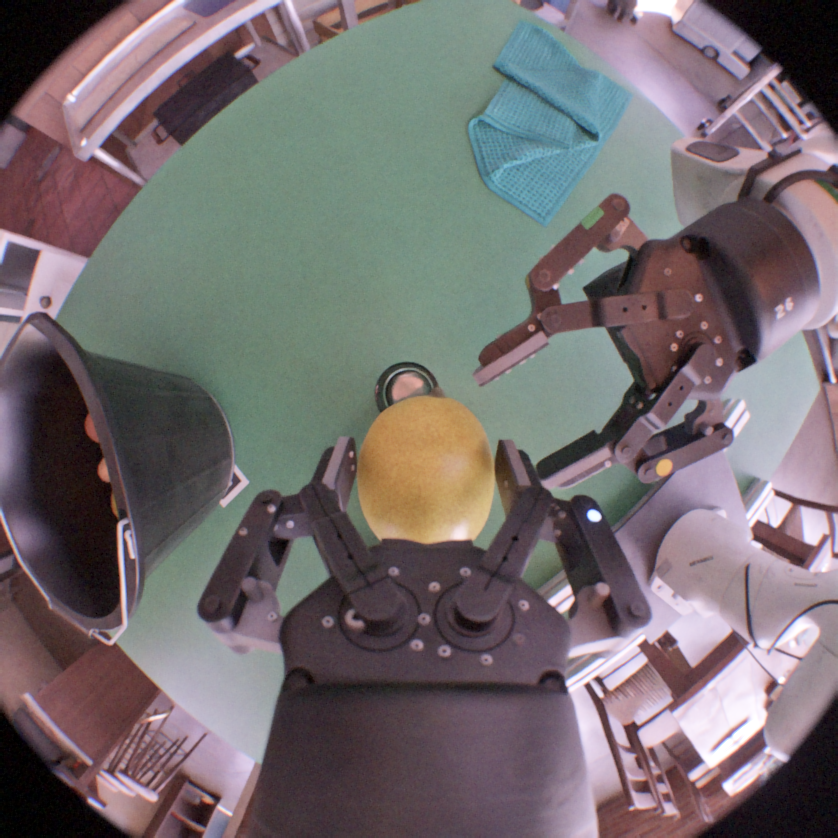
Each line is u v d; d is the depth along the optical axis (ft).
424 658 0.227
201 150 1.336
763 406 1.403
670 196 1.305
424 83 1.280
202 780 5.366
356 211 1.373
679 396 0.387
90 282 1.422
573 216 1.348
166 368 1.464
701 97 3.248
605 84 1.222
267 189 1.365
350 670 0.216
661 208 1.318
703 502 1.315
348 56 1.258
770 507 4.052
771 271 0.243
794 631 0.538
